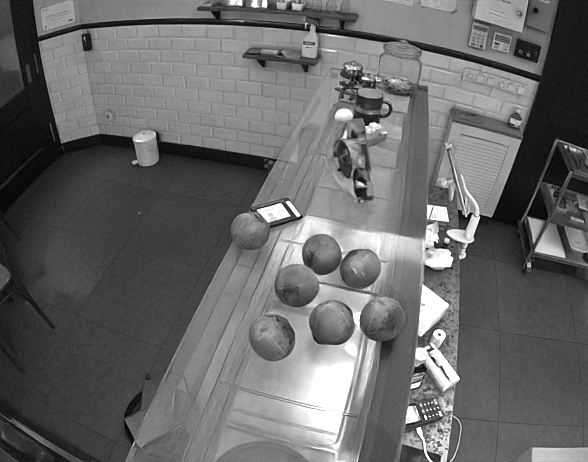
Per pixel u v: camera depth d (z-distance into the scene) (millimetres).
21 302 2173
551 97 2182
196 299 2327
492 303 2386
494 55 2189
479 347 2153
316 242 749
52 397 1760
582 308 2347
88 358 1970
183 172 3194
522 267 2593
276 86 2749
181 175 3165
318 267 745
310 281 691
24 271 2356
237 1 2288
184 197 2973
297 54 2481
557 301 2395
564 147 2181
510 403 1883
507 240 2806
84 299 2252
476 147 2505
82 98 3120
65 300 2230
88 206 2860
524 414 1825
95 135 3406
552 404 1851
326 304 653
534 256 2455
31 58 2583
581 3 1697
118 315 2198
